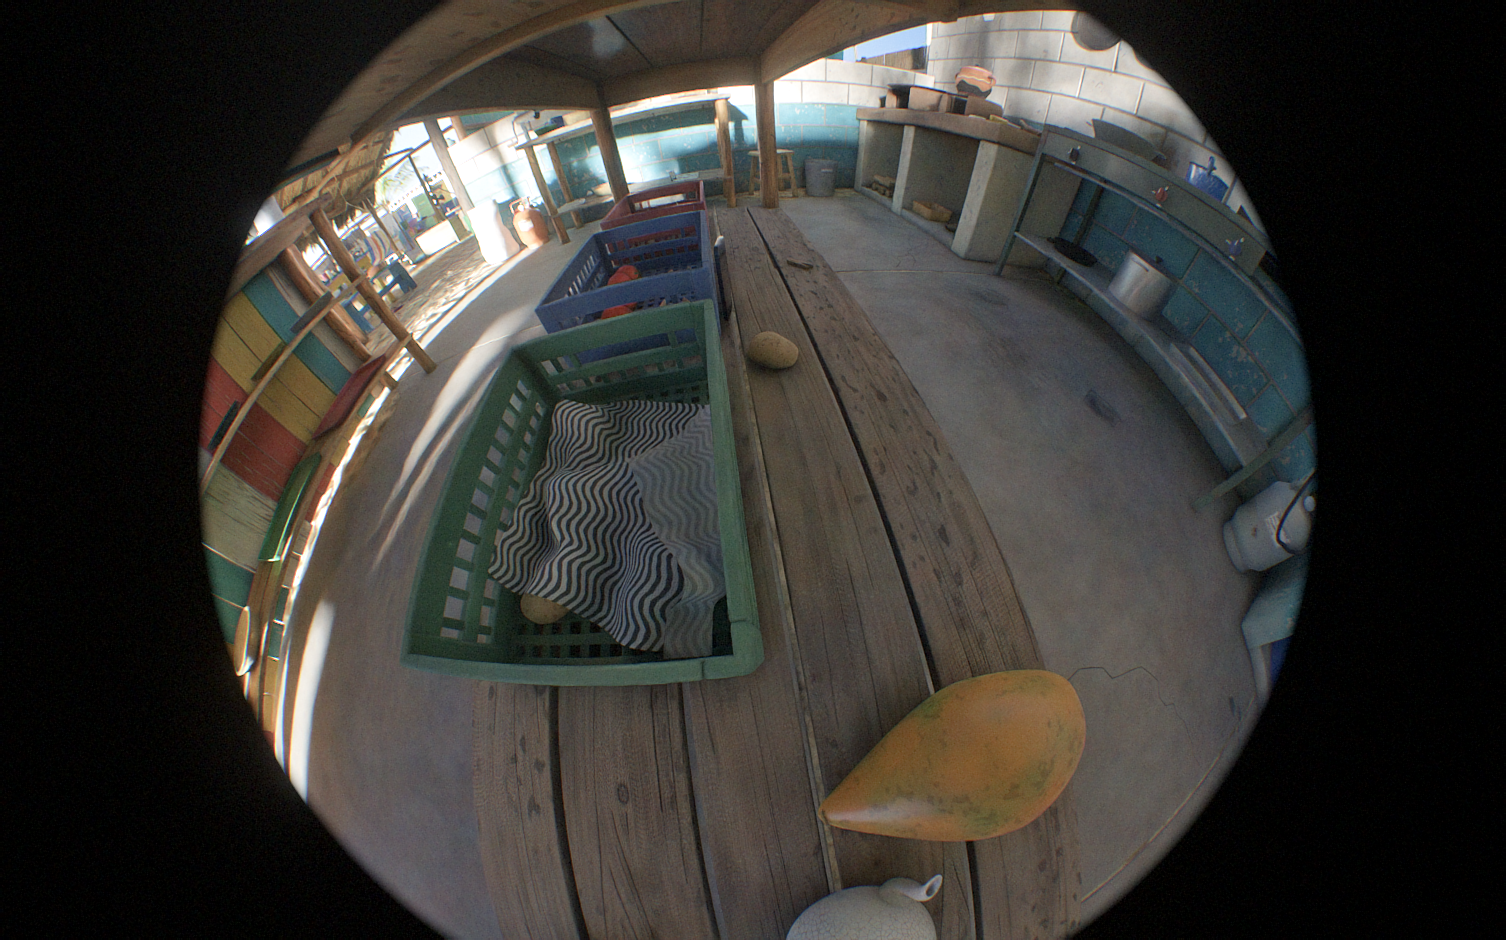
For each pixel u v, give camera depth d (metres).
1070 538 0.553
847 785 0.179
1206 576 0.412
